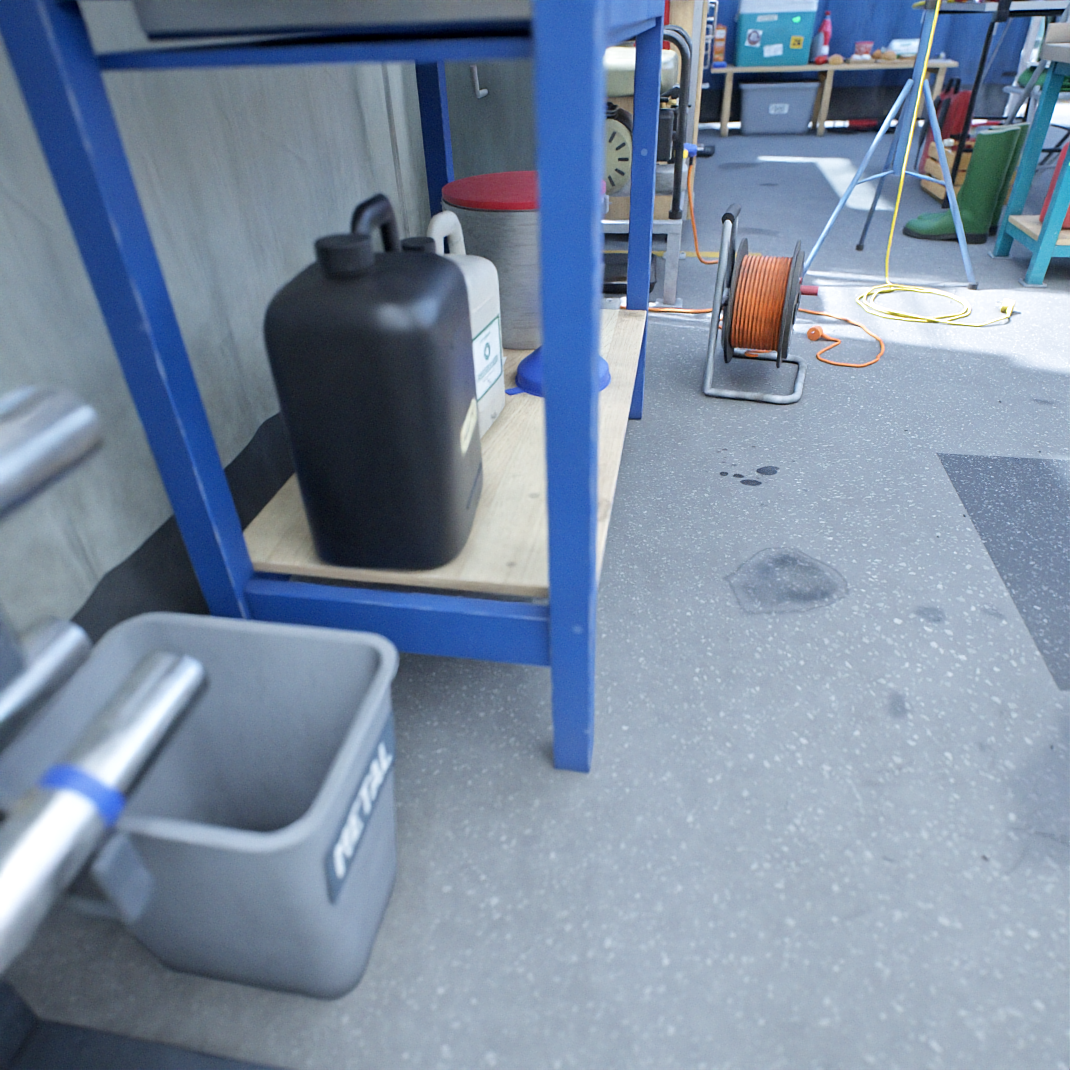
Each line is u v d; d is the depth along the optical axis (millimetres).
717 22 5210
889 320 2143
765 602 1156
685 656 1066
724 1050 664
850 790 877
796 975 713
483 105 1557
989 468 1459
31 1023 666
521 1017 691
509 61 1504
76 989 723
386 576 845
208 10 566
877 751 921
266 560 868
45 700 544
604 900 779
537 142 527
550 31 489
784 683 1018
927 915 755
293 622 864
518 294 1307
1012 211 2521
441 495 788
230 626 693
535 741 951
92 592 828
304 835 513
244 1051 675
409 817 867
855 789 878
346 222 1399
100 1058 648
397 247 840
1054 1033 666
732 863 807
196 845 534
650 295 2398
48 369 749
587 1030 680
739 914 762
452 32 794
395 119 1569
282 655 695
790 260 1657
